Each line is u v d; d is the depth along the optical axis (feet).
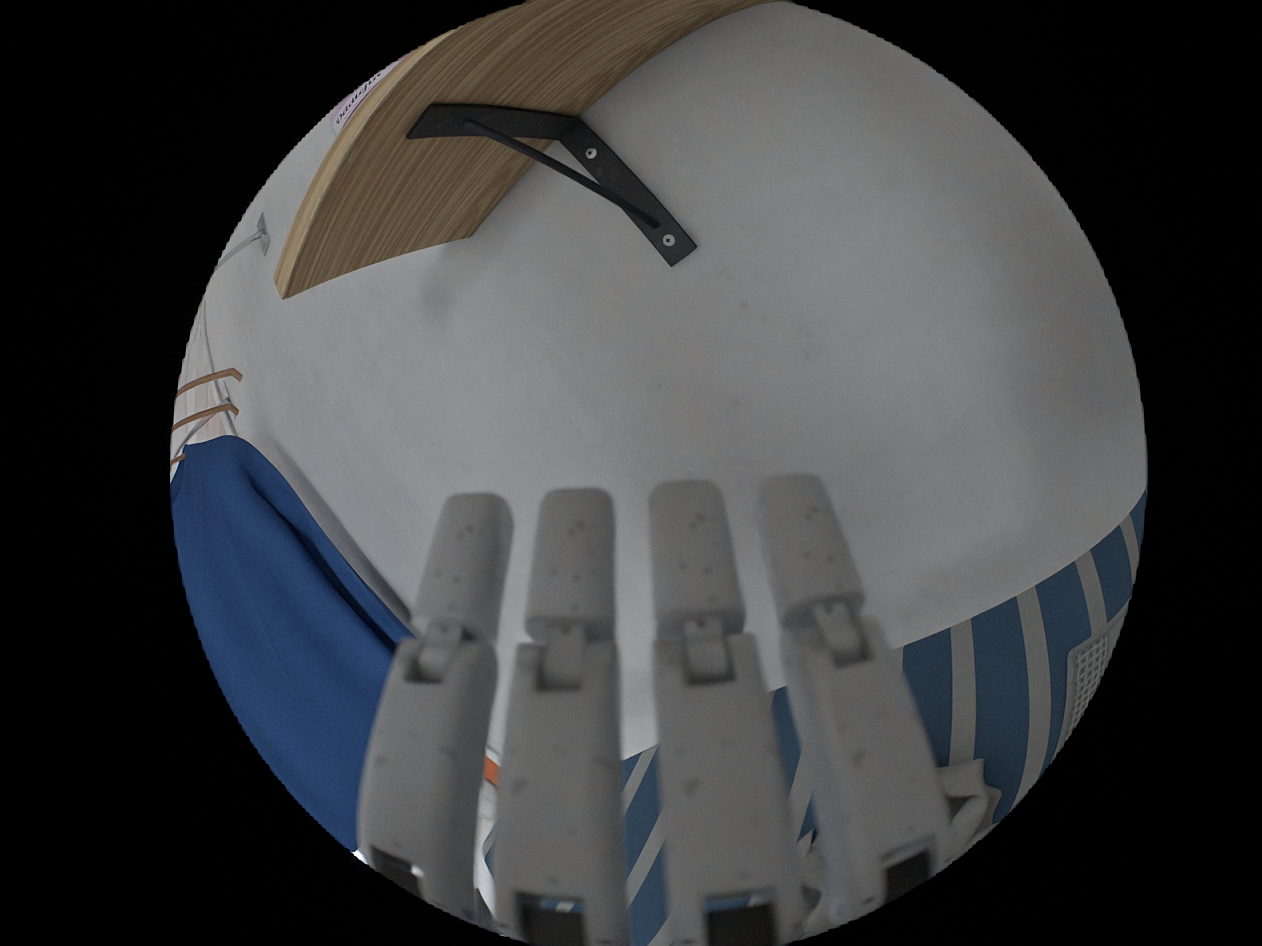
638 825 0.917
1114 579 0.516
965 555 1.049
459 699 0.188
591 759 0.165
